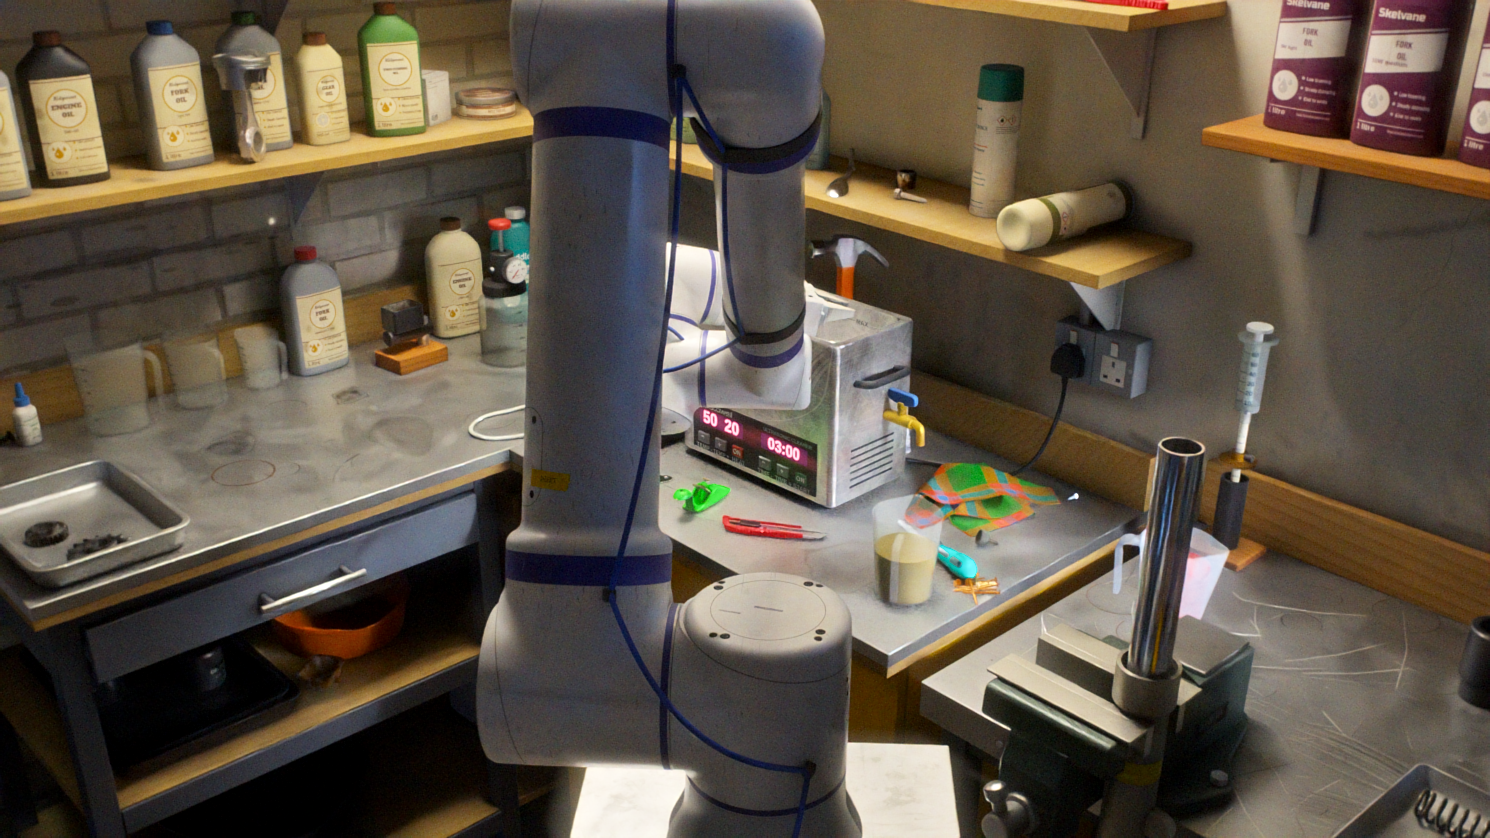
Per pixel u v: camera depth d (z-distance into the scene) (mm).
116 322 2471
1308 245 1890
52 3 2243
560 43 1291
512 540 1318
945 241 2044
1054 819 1382
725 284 1643
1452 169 1579
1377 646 1798
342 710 2321
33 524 2077
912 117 2321
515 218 2823
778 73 1300
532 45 1292
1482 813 1489
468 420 2452
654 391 1265
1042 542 2080
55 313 2397
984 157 2082
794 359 1766
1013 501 2160
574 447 1293
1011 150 2077
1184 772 1530
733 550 2044
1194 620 1612
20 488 2123
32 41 2242
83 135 2188
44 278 2367
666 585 1339
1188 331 2060
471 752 2795
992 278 2296
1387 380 1864
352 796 2542
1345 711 1669
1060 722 1366
